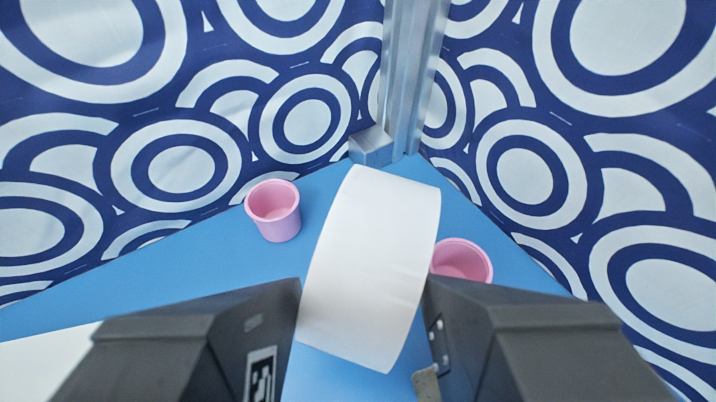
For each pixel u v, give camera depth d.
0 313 0.264
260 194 0.299
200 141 0.260
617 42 0.171
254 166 0.310
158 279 0.282
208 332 0.064
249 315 0.087
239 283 0.280
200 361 0.062
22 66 0.171
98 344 0.065
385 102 0.328
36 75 0.177
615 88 0.181
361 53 0.286
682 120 0.162
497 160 0.281
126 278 0.283
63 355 0.220
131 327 0.066
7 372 0.213
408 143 0.367
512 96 0.240
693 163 0.165
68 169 0.220
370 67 0.302
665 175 0.178
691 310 0.196
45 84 0.181
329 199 0.338
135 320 0.067
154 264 0.291
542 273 0.285
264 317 0.100
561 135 0.220
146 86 0.210
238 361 0.079
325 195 0.342
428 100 0.323
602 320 0.061
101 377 0.059
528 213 0.276
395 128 0.331
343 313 0.133
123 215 0.268
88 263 0.283
